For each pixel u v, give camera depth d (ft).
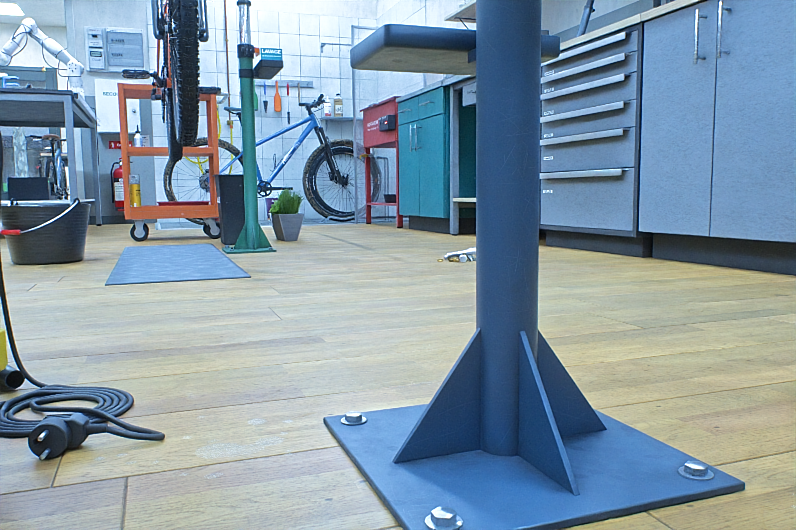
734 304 4.878
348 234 13.649
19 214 8.139
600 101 8.693
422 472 1.968
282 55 21.176
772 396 2.723
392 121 15.321
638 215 8.161
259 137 21.192
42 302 5.390
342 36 21.757
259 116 21.127
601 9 11.223
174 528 1.709
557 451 1.870
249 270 7.454
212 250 9.996
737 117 6.679
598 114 8.745
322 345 3.739
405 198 14.891
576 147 9.233
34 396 2.769
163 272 7.235
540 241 11.115
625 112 8.247
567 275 6.655
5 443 2.314
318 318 4.546
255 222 9.945
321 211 18.940
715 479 1.894
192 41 5.861
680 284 5.930
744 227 6.665
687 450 2.174
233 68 20.716
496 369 2.058
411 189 14.517
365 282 6.334
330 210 21.525
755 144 6.496
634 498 1.785
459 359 2.081
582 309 4.756
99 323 4.470
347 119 21.724
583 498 1.788
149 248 10.528
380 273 7.021
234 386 2.964
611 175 8.389
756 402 2.649
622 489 1.839
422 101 13.689
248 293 5.731
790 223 6.181
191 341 3.885
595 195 8.889
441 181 12.986
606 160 8.638
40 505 1.846
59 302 5.378
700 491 1.825
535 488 1.852
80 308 5.078
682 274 6.616
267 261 8.419
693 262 7.624
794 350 3.483
